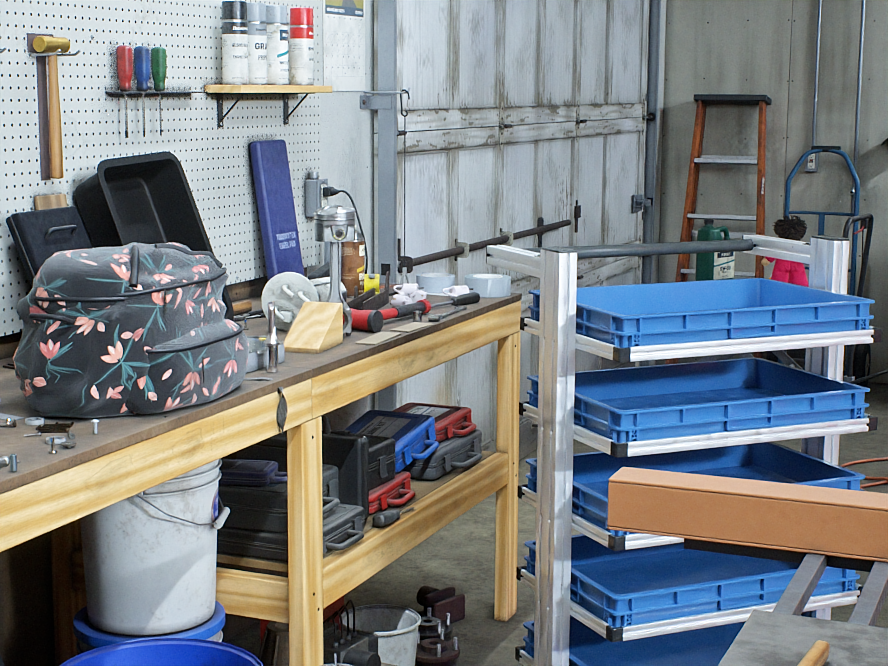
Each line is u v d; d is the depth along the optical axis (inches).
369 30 185.18
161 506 116.50
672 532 83.81
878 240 304.15
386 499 144.24
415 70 196.11
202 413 106.72
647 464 132.29
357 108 183.61
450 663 158.02
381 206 187.17
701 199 316.95
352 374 128.96
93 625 120.29
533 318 124.90
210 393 107.87
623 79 284.58
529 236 241.66
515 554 171.54
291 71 162.12
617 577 127.55
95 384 101.27
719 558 132.88
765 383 134.22
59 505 92.27
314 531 124.38
